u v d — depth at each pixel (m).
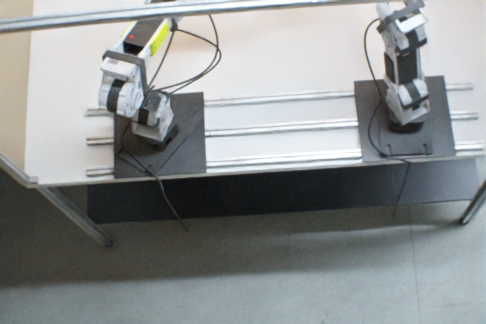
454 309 2.769
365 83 2.136
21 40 2.201
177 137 2.113
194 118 2.127
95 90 2.214
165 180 2.756
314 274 2.846
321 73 2.183
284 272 2.855
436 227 2.868
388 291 2.807
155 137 2.036
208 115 2.166
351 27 2.221
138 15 1.304
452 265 2.819
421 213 2.888
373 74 2.008
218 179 2.744
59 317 2.857
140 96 1.764
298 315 2.803
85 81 2.225
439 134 2.076
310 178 2.722
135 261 2.905
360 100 2.121
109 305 2.860
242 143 2.134
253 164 2.105
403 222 2.882
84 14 1.313
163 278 2.878
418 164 2.711
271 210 2.696
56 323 2.851
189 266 2.886
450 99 2.133
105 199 2.749
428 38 2.195
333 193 2.700
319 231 2.894
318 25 2.230
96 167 2.120
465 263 2.818
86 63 2.243
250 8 1.306
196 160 2.100
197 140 2.117
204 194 2.730
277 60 2.204
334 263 2.853
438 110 2.098
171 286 2.867
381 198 2.683
